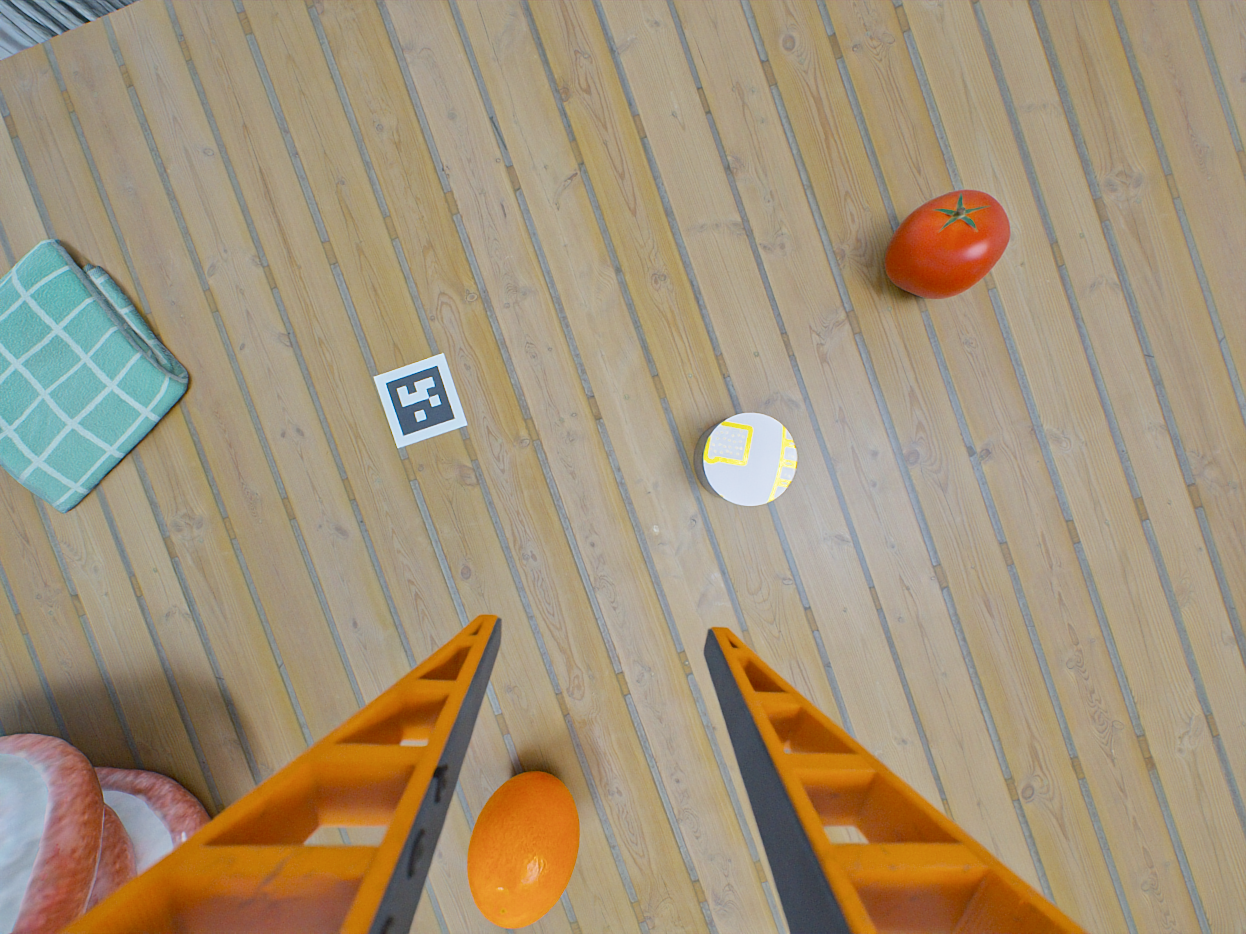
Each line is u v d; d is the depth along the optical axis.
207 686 0.320
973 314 0.294
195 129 0.306
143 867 0.281
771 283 0.297
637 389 0.303
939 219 0.246
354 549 0.313
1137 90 0.286
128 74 0.307
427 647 0.314
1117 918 0.304
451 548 0.311
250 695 0.319
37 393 0.299
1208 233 0.287
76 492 0.310
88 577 0.320
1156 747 0.299
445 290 0.305
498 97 0.299
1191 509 0.293
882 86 0.291
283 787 0.051
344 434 0.310
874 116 0.291
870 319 0.296
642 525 0.306
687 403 0.302
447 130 0.301
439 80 0.300
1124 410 0.293
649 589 0.307
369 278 0.306
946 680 0.302
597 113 0.297
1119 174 0.288
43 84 0.309
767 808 0.060
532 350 0.304
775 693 0.075
